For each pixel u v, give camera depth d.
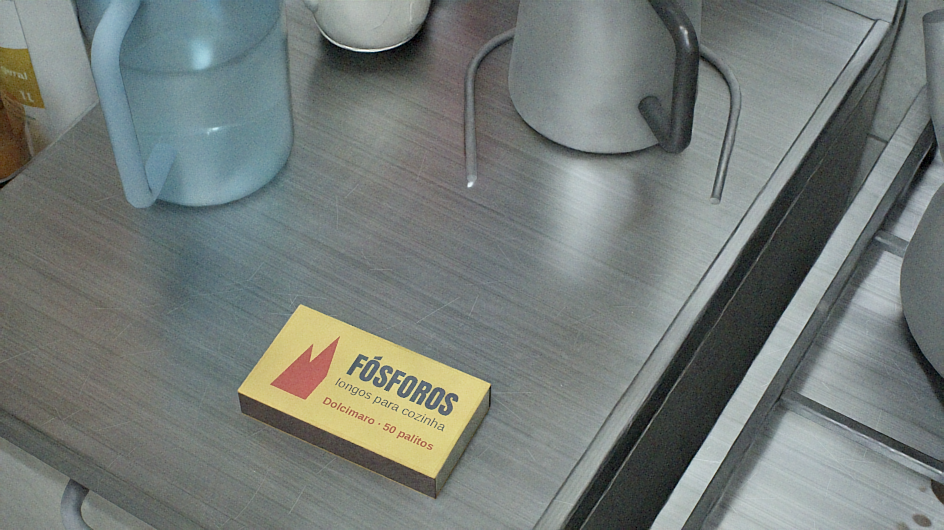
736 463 0.781
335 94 0.951
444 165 0.915
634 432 0.818
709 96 0.953
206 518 0.761
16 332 0.836
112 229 0.882
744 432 0.792
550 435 0.798
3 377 0.818
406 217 0.890
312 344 0.807
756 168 0.916
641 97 0.889
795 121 0.940
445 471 0.772
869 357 0.862
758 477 0.813
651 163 0.918
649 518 0.972
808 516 0.799
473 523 0.766
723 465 0.780
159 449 0.791
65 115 1.045
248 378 0.793
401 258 0.871
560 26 0.863
